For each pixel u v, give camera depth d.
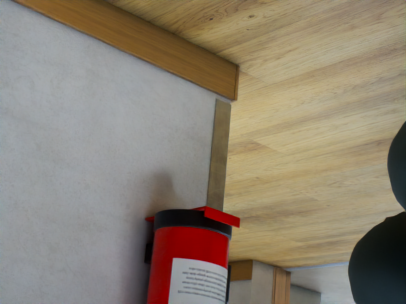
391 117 2.088
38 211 1.513
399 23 1.664
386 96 1.980
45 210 1.523
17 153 1.523
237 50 1.870
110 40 1.723
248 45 1.841
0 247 1.445
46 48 1.633
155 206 1.681
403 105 2.013
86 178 1.599
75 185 1.579
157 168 1.714
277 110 2.145
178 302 1.463
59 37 1.660
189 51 1.854
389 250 0.100
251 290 3.637
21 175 1.514
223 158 1.833
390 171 0.091
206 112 1.847
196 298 1.466
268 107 2.135
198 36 1.835
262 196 2.828
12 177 1.501
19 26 1.609
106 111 1.677
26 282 1.455
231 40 1.831
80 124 1.628
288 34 1.770
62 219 1.539
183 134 1.786
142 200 1.666
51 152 1.568
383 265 0.099
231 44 1.848
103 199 1.609
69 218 1.549
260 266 3.713
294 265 3.694
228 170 2.628
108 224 1.598
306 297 4.108
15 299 1.433
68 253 1.525
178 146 1.767
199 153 1.798
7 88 1.551
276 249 3.471
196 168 1.779
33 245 1.486
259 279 3.686
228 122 1.876
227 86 1.895
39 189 1.528
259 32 1.780
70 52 1.666
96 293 1.536
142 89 1.753
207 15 1.745
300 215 2.973
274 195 2.800
